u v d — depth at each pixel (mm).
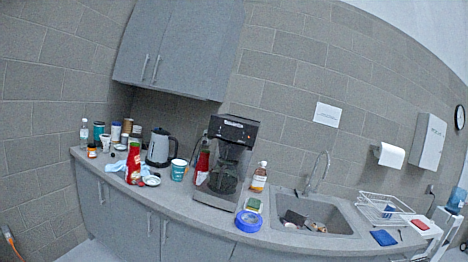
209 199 729
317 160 1025
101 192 766
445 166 825
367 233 623
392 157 877
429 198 885
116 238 790
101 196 771
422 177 914
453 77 731
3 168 262
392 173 994
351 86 1030
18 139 377
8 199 259
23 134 411
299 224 940
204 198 733
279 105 1136
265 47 1121
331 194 1106
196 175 901
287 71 1108
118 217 756
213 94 944
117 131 1106
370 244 527
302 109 1110
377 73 976
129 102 1311
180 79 895
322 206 996
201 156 901
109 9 770
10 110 311
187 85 890
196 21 857
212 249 656
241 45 1149
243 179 952
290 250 552
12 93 309
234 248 636
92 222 837
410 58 883
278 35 1097
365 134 1032
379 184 1023
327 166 843
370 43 964
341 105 1056
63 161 720
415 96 905
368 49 974
